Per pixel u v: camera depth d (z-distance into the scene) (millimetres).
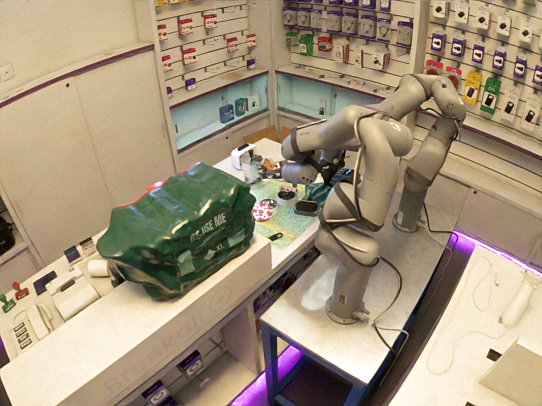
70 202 1941
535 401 599
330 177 1368
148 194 925
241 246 1019
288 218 1389
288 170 1173
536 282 804
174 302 912
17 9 1330
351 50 2486
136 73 1962
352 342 950
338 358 912
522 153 1908
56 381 692
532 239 1914
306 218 1385
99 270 1129
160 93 2165
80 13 1645
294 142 1035
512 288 960
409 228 1313
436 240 1259
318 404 1538
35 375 696
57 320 999
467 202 2198
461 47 1761
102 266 1131
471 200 2167
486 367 758
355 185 738
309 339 969
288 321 1023
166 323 861
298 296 1098
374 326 979
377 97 2312
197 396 1472
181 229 827
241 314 1258
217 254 965
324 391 1594
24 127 1524
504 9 1523
